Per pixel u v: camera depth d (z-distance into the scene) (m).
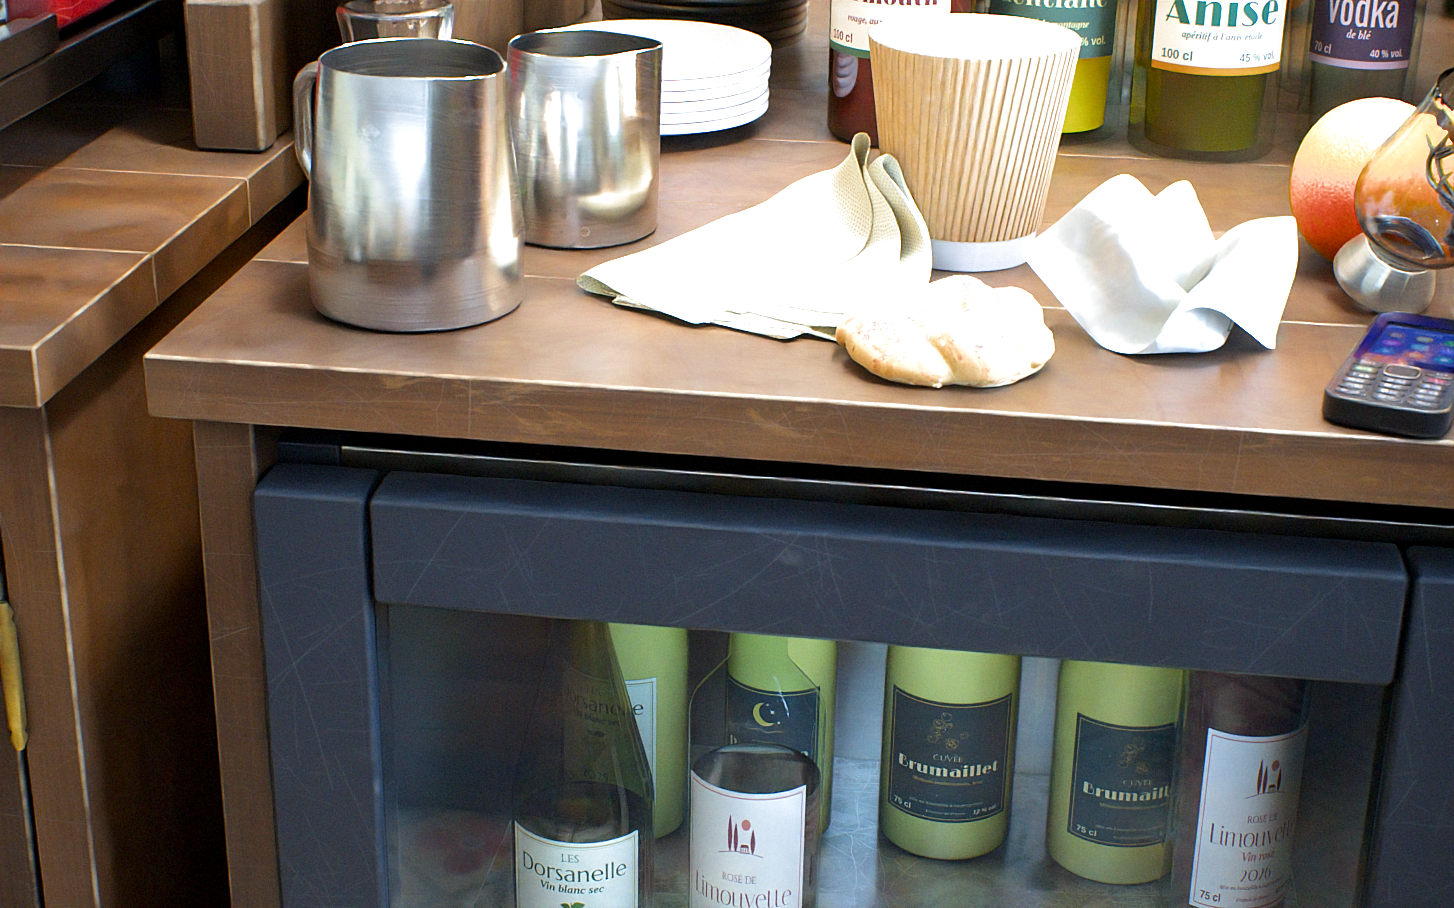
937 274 1.113
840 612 1.000
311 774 1.076
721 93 1.313
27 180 1.249
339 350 1.003
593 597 1.016
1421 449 0.921
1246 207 1.228
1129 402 0.955
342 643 1.046
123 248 1.137
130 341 1.136
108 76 1.438
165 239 1.152
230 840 1.117
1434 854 1.000
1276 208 1.227
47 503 1.060
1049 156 1.107
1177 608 0.974
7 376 1.009
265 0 1.286
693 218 1.197
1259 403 0.956
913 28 1.145
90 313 1.060
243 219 1.257
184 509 1.226
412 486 1.027
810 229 1.150
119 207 1.203
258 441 1.037
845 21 1.318
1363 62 1.302
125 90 1.440
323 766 1.073
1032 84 1.073
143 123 1.368
